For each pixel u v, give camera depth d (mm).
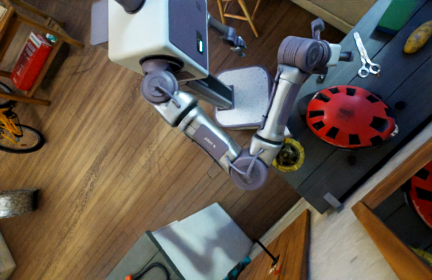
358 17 1405
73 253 2607
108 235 2417
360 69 761
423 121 696
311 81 823
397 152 730
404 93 716
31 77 2655
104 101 2532
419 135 689
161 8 563
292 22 1784
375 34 753
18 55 3218
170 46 580
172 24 590
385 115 657
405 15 699
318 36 563
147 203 2240
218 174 1966
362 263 395
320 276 483
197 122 616
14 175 3121
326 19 1654
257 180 590
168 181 2158
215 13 2050
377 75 746
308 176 813
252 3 1919
